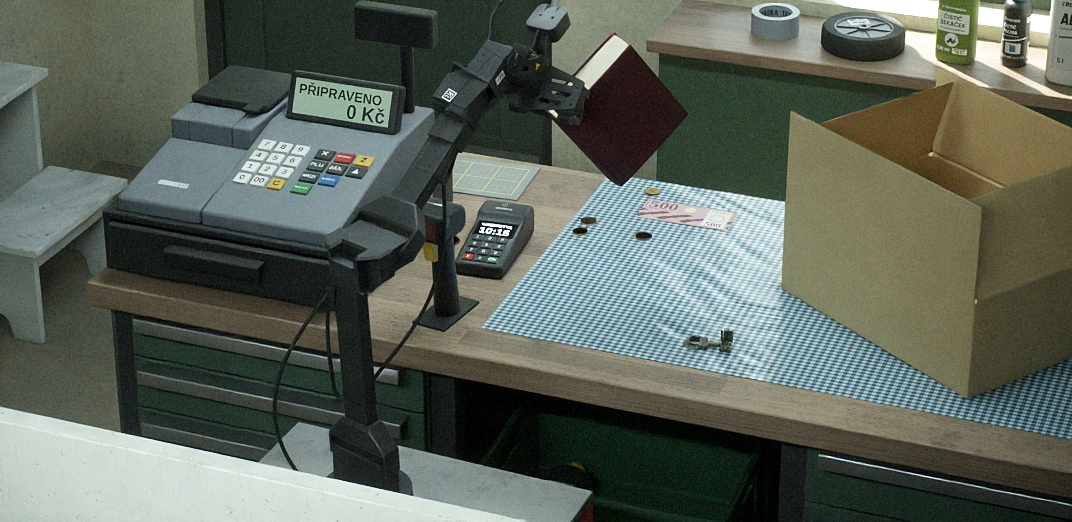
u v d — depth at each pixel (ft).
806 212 11.788
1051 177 11.143
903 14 17.485
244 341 12.016
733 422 11.111
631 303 11.988
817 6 17.714
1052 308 11.248
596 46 18.529
